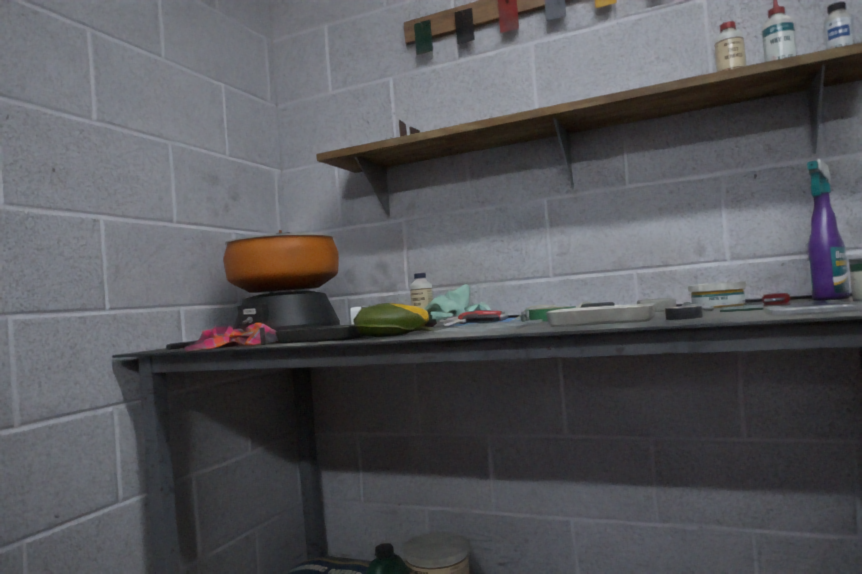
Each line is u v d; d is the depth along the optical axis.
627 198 1.475
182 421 1.451
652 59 1.449
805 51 1.322
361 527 1.789
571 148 1.529
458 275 1.655
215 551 1.514
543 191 1.559
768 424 1.359
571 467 1.538
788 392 1.343
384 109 1.741
